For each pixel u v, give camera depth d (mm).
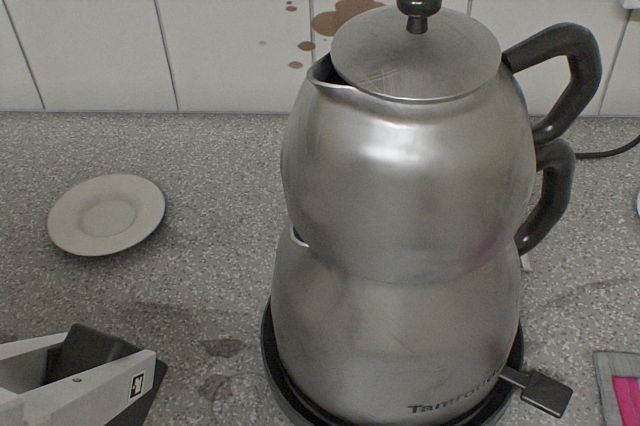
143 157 720
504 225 367
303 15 675
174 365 546
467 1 656
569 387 479
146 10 679
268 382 523
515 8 659
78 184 675
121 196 669
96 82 743
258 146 728
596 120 744
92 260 624
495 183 349
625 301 578
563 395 475
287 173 384
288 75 725
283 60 712
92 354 326
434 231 350
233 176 697
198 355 552
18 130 756
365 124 339
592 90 408
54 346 331
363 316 412
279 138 736
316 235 380
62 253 631
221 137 740
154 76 734
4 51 721
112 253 612
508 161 351
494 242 373
